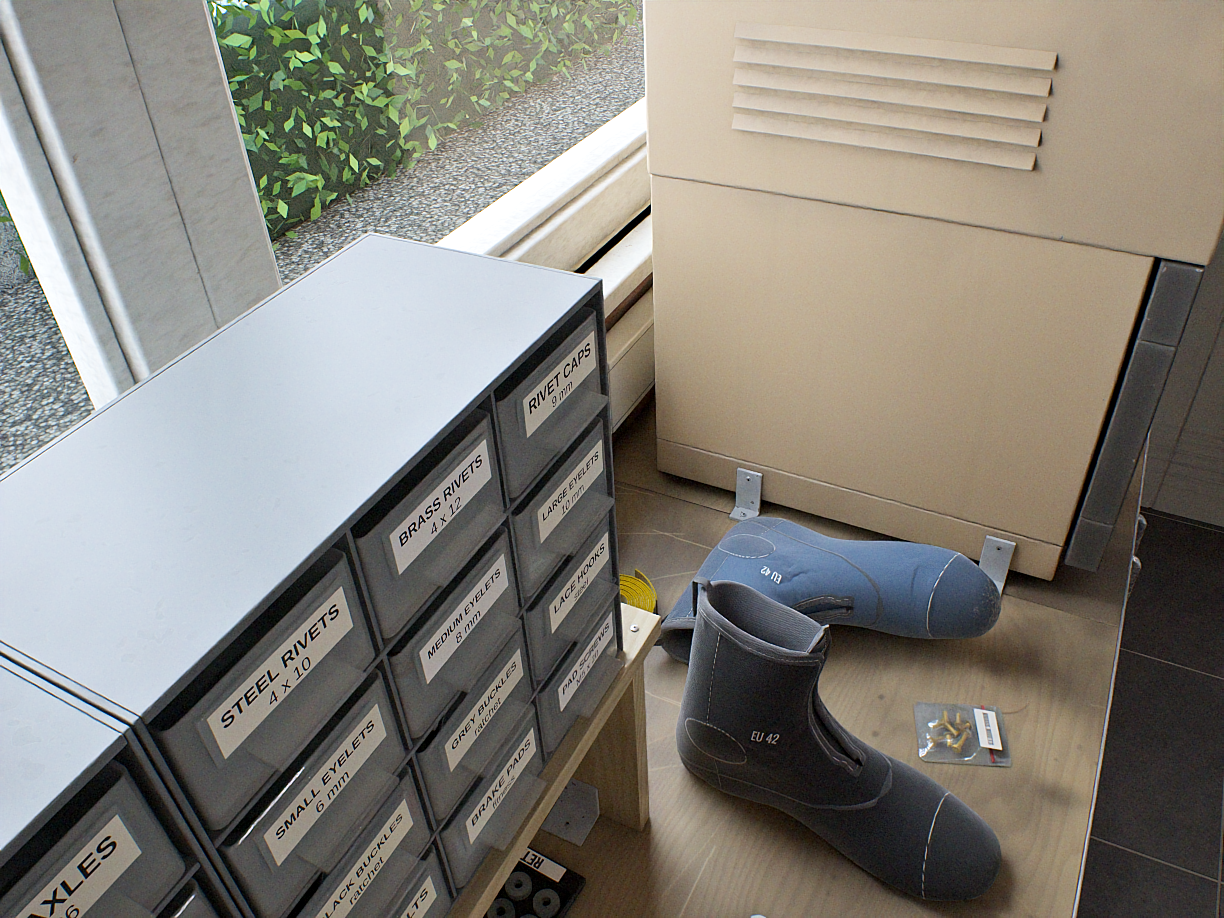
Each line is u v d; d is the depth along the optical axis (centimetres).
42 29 51.1
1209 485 233.8
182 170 61.7
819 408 102.9
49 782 27.5
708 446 113.2
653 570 108.9
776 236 93.7
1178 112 71.3
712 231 96.6
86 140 55.2
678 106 90.1
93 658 31.2
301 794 37.4
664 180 95.8
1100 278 81.5
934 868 76.1
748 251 96.0
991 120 78.0
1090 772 86.0
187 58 59.8
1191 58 68.9
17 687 30.4
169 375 44.6
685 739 84.2
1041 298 84.9
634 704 73.0
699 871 80.8
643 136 123.5
